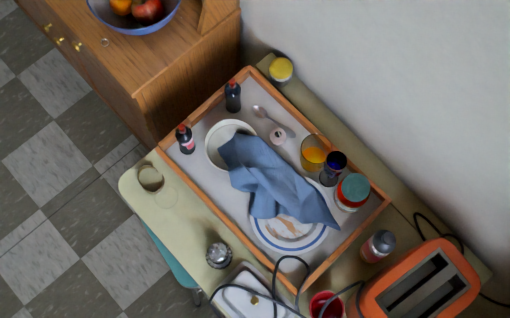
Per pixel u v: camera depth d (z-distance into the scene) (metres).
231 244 1.498
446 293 1.350
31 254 2.229
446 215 1.475
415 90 1.191
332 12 1.242
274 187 1.449
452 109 1.131
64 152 2.347
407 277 1.359
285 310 1.406
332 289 1.468
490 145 1.112
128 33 1.455
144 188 1.513
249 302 1.398
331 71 1.438
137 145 2.362
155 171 1.551
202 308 2.179
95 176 2.320
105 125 2.382
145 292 2.194
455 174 1.295
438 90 1.125
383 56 1.199
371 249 1.358
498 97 0.996
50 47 2.480
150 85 1.521
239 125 1.498
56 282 2.200
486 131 1.091
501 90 0.977
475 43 0.949
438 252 1.305
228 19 1.560
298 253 1.443
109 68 1.512
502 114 1.019
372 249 1.350
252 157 1.450
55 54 2.470
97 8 1.493
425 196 1.497
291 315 1.436
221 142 1.522
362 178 1.409
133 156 2.346
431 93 1.151
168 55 1.525
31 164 2.331
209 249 1.405
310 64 1.507
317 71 1.503
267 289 1.426
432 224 1.510
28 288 2.192
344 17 1.217
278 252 1.443
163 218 1.516
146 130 1.843
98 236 2.252
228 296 1.402
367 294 1.279
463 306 1.273
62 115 2.392
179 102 1.763
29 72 2.445
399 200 1.534
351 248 1.498
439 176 1.362
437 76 1.096
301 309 1.454
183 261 1.485
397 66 1.183
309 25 1.365
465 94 1.065
